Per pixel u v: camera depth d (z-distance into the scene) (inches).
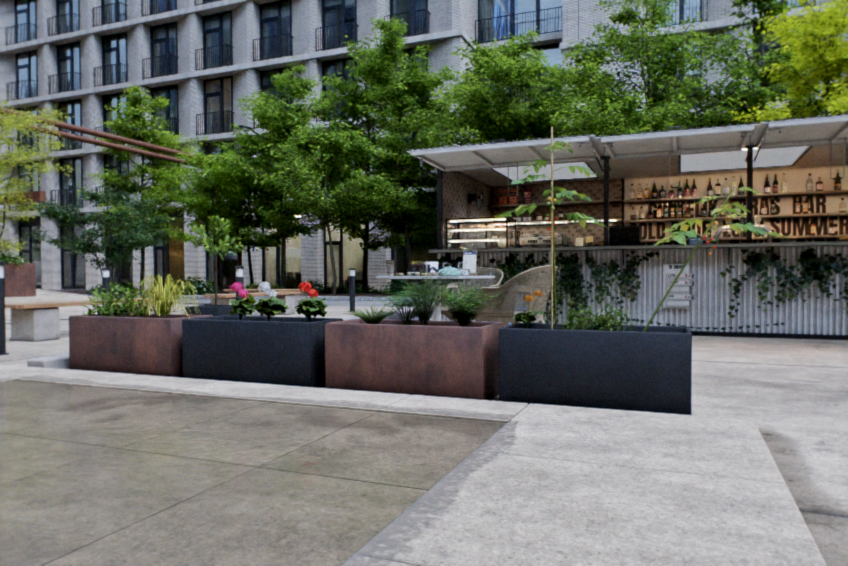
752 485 78.29
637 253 308.90
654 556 58.72
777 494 75.06
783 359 214.69
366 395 138.19
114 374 169.48
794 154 327.73
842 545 67.71
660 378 121.55
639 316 308.47
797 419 126.29
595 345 125.83
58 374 169.93
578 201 407.79
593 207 413.48
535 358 130.26
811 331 281.02
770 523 66.35
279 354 154.64
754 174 377.55
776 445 107.25
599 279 315.27
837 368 193.81
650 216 393.49
